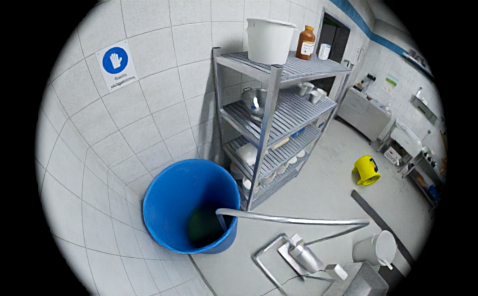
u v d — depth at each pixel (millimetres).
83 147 444
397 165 2238
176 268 791
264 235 1511
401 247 1079
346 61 1660
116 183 688
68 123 343
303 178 2042
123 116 551
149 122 674
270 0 550
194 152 1053
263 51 503
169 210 1024
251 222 1616
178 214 1196
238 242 1452
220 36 595
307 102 1021
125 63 411
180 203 1198
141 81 515
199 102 805
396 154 2104
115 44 329
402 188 1821
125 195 740
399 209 1540
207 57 642
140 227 709
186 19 442
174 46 505
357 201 1752
